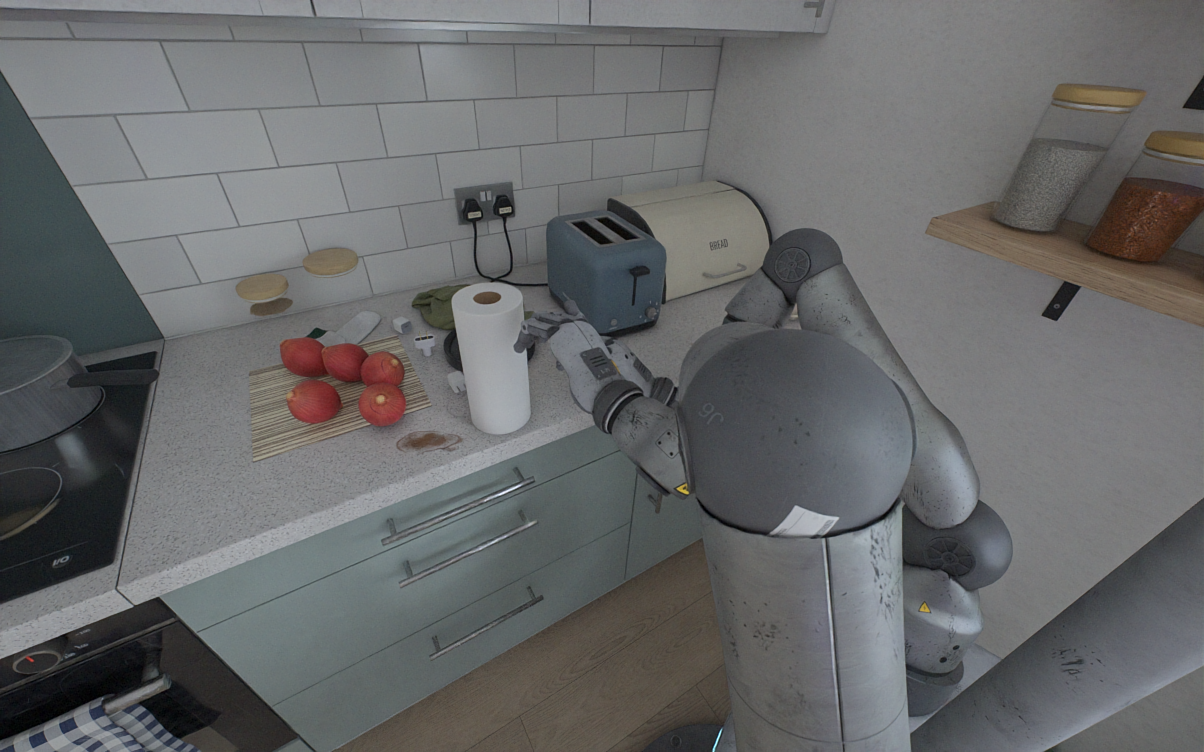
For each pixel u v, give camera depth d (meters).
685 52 1.224
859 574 0.182
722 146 1.370
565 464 0.942
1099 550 0.887
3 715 0.610
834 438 0.167
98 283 0.869
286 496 0.669
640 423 0.485
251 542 0.618
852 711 0.194
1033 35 0.765
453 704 1.255
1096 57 0.714
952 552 0.522
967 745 0.388
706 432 0.190
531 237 1.275
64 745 0.599
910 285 1.038
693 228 1.170
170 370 0.885
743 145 1.306
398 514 0.779
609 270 0.911
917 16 0.888
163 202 0.854
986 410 0.982
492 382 0.714
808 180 1.172
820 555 0.179
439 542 0.869
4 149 0.730
